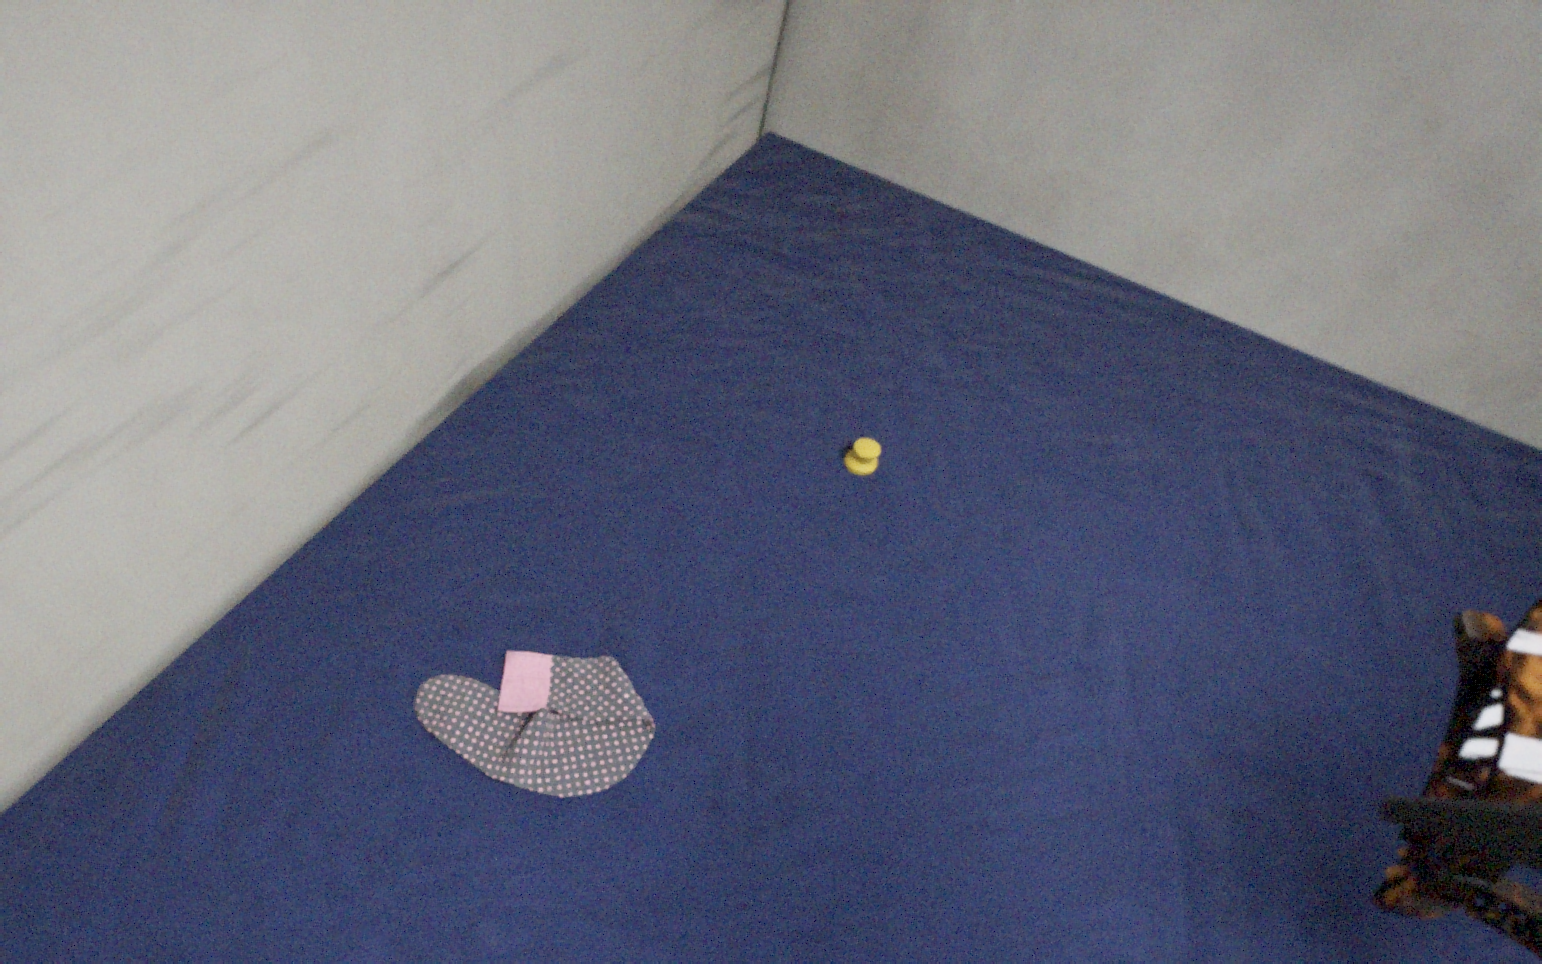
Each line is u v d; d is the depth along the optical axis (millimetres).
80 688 622
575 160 773
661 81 819
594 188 824
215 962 499
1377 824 568
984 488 692
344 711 577
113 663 636
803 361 753
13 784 619
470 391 838
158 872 522
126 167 447
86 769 551
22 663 566
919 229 847
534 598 626
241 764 557
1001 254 834
